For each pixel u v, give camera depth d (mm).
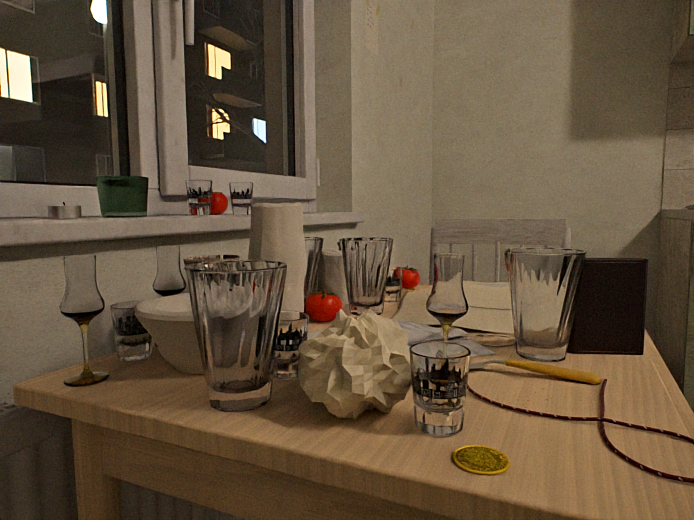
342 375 393
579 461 340
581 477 320
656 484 312
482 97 2140
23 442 530
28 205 719
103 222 661
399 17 1789
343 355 390
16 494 531
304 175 1413
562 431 386
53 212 627
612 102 1935
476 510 306
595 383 487
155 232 744
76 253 660
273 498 423
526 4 2034
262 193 1216
